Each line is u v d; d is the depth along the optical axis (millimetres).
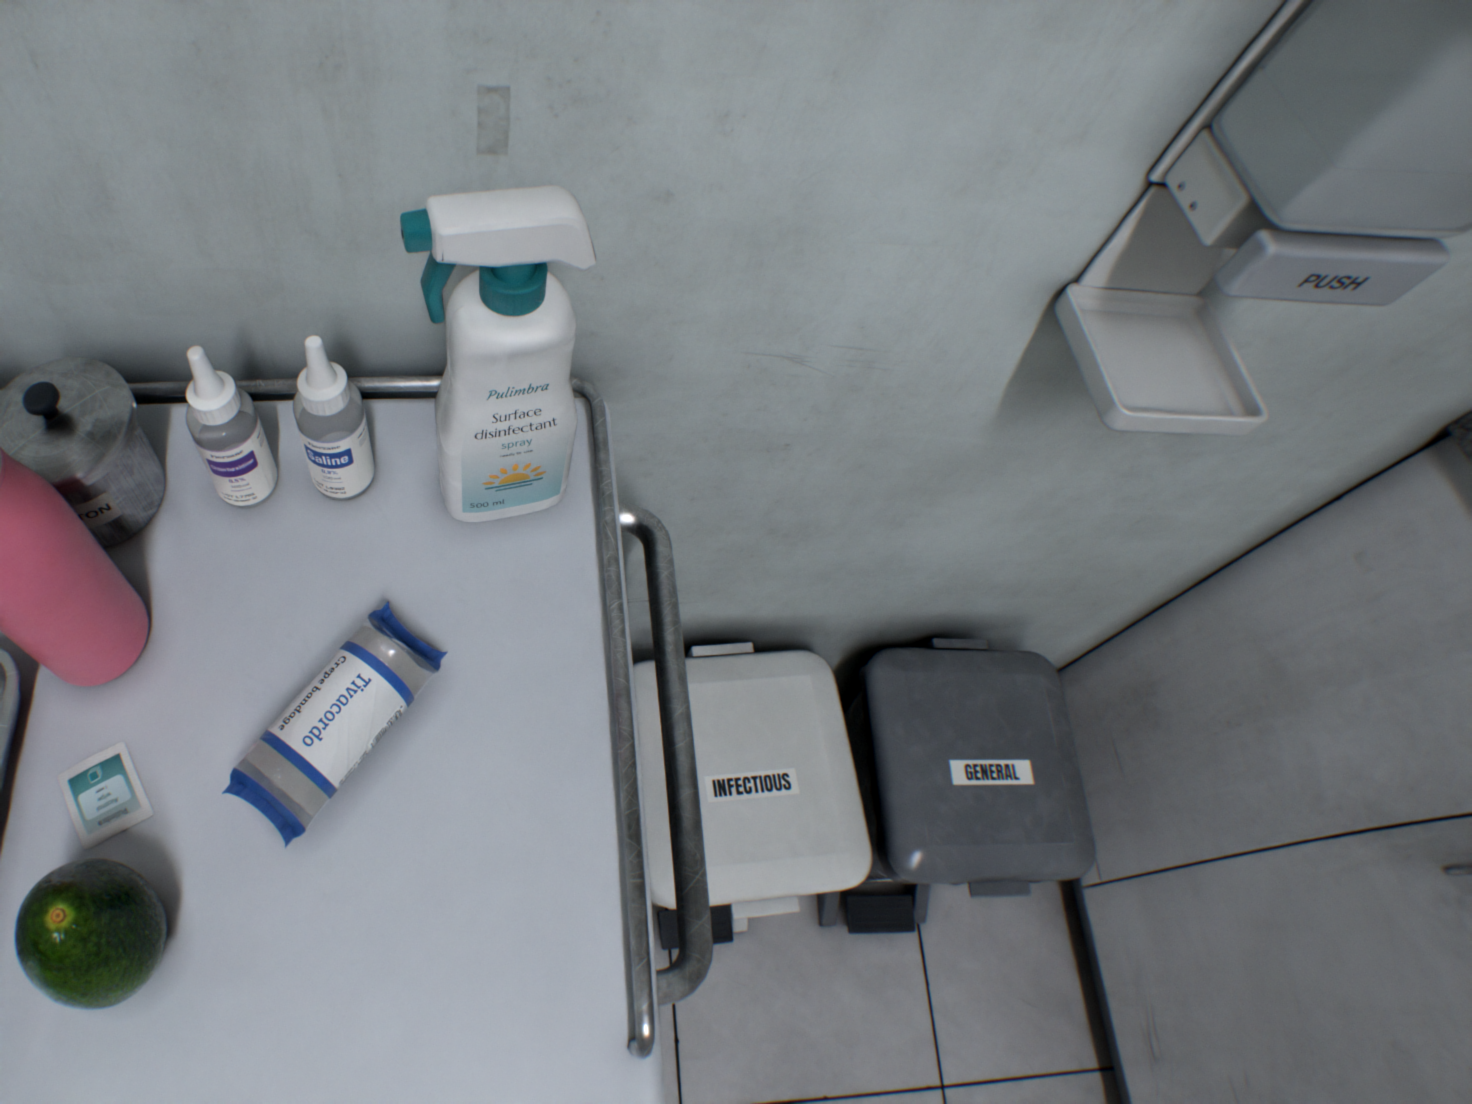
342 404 515
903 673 1079
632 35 417
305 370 511
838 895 1313
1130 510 864
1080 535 914
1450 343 617
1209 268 543
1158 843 1092
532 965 468
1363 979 806
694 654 1103
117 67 420
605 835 500
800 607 1073
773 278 574
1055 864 980
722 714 1050
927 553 947
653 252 554
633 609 1066
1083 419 717
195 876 483
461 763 517
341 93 444
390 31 412
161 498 586
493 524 587
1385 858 786
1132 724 1152
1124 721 1169
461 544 580
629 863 462
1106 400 528
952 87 437
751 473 796
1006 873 978
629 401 697
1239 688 965
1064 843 986
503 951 471
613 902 484
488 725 528
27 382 517
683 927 542
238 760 513
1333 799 840
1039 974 1297
